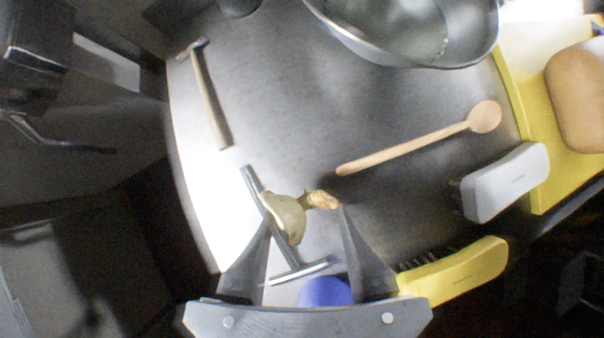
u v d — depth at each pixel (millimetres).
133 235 1052
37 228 452
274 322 64
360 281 86
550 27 157
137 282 919
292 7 223
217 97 237
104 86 202
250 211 237
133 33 212
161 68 333
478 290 1018
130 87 248
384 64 173
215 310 66
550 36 159
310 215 231
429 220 217
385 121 219
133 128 373
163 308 1009
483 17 119
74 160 328
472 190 161
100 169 474
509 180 152
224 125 237
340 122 224
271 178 233
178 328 1036
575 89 119
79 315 487
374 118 220
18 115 108
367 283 82
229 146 232
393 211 221
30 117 146
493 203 156
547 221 191
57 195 450
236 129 235
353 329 60
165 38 244
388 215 222
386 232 223
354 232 120
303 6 221
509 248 202
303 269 221
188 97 241
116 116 290
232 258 243
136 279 923
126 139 401
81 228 679
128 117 319
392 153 208
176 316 1084
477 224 209
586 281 852
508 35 171
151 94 306
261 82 231
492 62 196
